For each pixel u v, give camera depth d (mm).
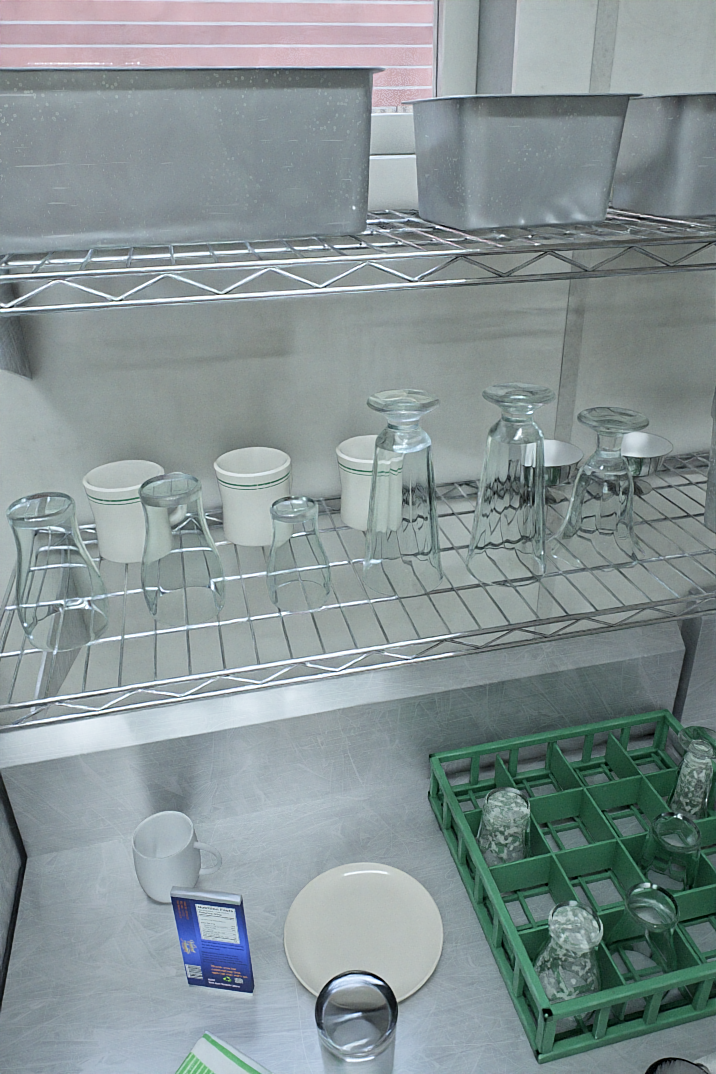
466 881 1033
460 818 1033
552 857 996
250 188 606
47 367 853
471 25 903
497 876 991
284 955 962
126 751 1058
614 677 1215
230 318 876
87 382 871
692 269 609
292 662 689
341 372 935
